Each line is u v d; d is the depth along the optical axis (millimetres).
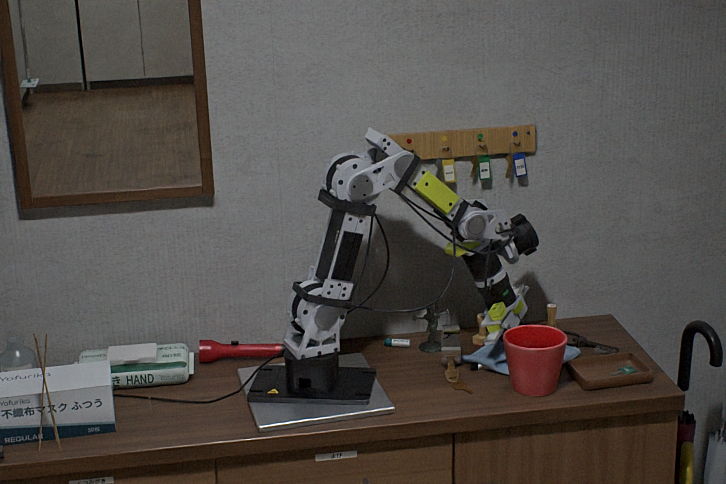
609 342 2318
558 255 2397
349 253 2057
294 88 2205
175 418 2078
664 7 2267
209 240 2272
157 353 2230
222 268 2294
